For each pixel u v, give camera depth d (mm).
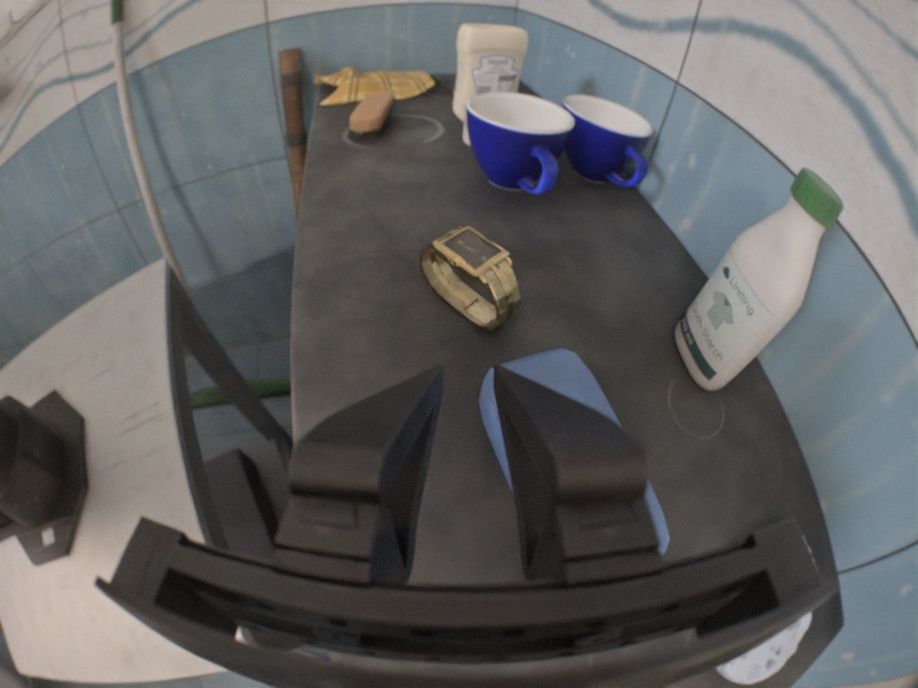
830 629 118
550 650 62
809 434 208
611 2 301
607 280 294
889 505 114
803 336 212
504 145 291
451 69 610
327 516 67
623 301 282
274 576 55
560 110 317
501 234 314
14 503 131
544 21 452
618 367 247
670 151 319
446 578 168
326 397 220
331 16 460
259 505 639
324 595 53
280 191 735
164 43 362
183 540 58
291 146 598
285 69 493
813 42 110
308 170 360
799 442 218
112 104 395
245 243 813
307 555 59
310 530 63
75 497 204
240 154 629
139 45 334
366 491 69
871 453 142
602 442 75
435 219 319
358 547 61
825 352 191
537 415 92
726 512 189
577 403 98
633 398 234
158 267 384
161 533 57
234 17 391
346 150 386
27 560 140
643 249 322
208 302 919
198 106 505
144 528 57
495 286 222
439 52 574
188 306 448
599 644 62
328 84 509
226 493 625
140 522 58
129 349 314
